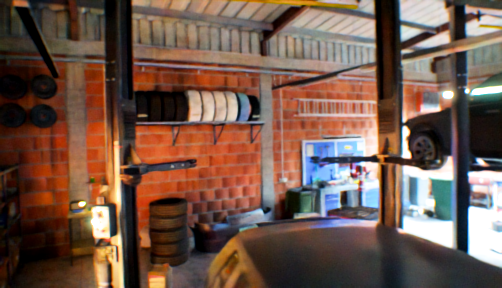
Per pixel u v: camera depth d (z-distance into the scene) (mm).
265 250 1980
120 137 3241
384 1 3915
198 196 7041
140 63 6364
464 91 4361
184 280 4938
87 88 6084
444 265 1599
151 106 5927
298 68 8079
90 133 6117
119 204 3240
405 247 1880
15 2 2297
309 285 1471
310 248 1922
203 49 7153
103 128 6214
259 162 7665
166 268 4588
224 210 7305
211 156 7157
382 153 3843
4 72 5506
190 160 3862
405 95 9778
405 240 2031
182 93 6331
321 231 2256
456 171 4444
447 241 6303
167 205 5383
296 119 8093
